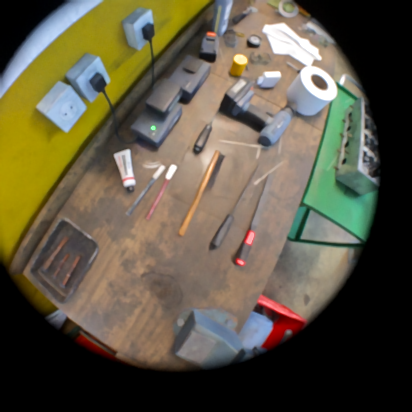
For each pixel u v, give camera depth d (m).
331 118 0.736
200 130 0.622
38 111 0.363
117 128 0.612
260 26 0.796
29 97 0.326
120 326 0.447
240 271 0.493
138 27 0.440
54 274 0.469
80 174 0.551
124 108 0.588
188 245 0.514
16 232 0.454
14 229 0.442
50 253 0.499
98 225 0.529
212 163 0.553
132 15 0.433
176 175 0.575
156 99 0.533
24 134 0.357
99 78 0.396
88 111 0.510
